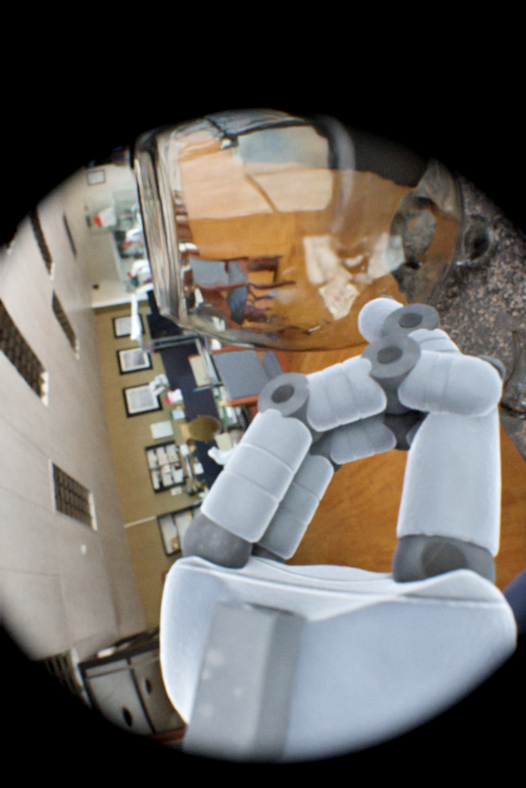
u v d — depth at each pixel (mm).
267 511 100
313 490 125
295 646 55
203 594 78
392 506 1790
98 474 4369
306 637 58
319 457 128
